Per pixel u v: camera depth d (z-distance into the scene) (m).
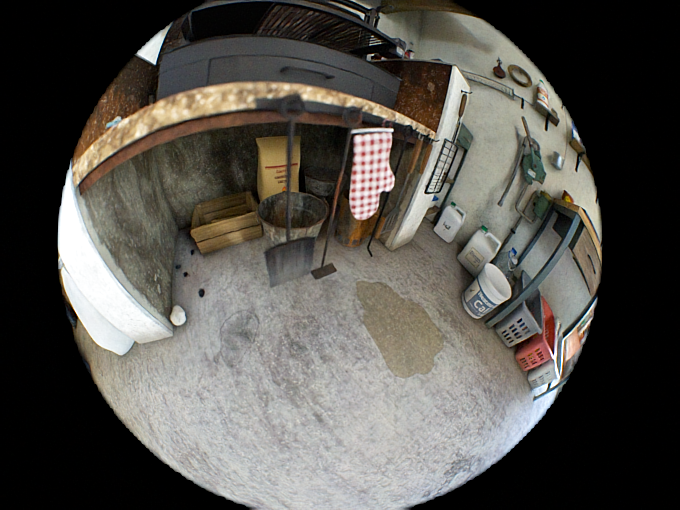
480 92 0.520
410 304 0.708
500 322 0.576
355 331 0.591
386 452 0.229
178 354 0.363
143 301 0.292
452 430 0.240
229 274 0.682
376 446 0.255
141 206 0.371
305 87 0.233
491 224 0.892
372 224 0.871
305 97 0.249
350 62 0.274
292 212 0.843
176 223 0.780
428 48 0.572
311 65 0.247
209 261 0.708
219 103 0.176
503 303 0.578
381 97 0.396
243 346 0.475
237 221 0.744
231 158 0.780
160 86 0.094
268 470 0.141
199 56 0.103
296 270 0.568
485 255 0.807
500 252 0.859
